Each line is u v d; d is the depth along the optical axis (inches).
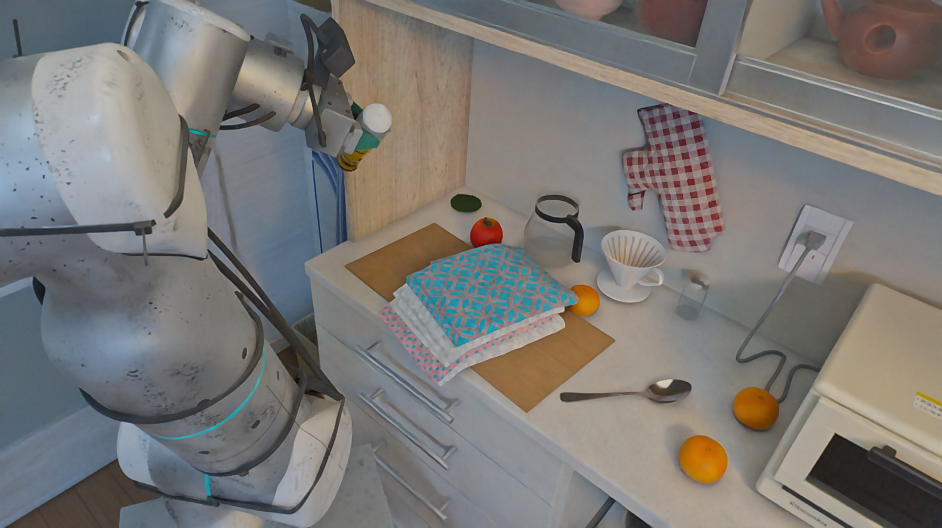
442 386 40.75
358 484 39.39
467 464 42.90
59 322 13.27
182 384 14.54
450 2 32.13
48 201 10.33
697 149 38.62
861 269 36.46
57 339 13.42
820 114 23.50
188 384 14.69
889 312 31.26
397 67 43.76
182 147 12.75
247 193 70.89
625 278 43.48
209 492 22.64
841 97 22.80
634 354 40.34
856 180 34.64
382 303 42.89
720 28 23.78
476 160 54.20
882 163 21.84
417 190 51.56
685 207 40.40
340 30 31.39
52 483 66.07
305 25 28.79
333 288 44.60
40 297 14.61
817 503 29.24
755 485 33.02
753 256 40.65
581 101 44.49
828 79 22.99
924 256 33.96
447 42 46.55
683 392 37.00
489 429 39.10
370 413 50.13
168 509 24.52
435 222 51.29
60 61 10.64
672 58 25.53
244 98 28.88
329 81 32.96
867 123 22.59
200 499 23.44
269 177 72.27
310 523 23.02
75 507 66.47
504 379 37.76
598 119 44.17
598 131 44.59
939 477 24.82
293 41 66.33
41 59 10.76
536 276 42.18
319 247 81.89
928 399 26.66
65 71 10.45
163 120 12.24
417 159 49.82
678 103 25.94
